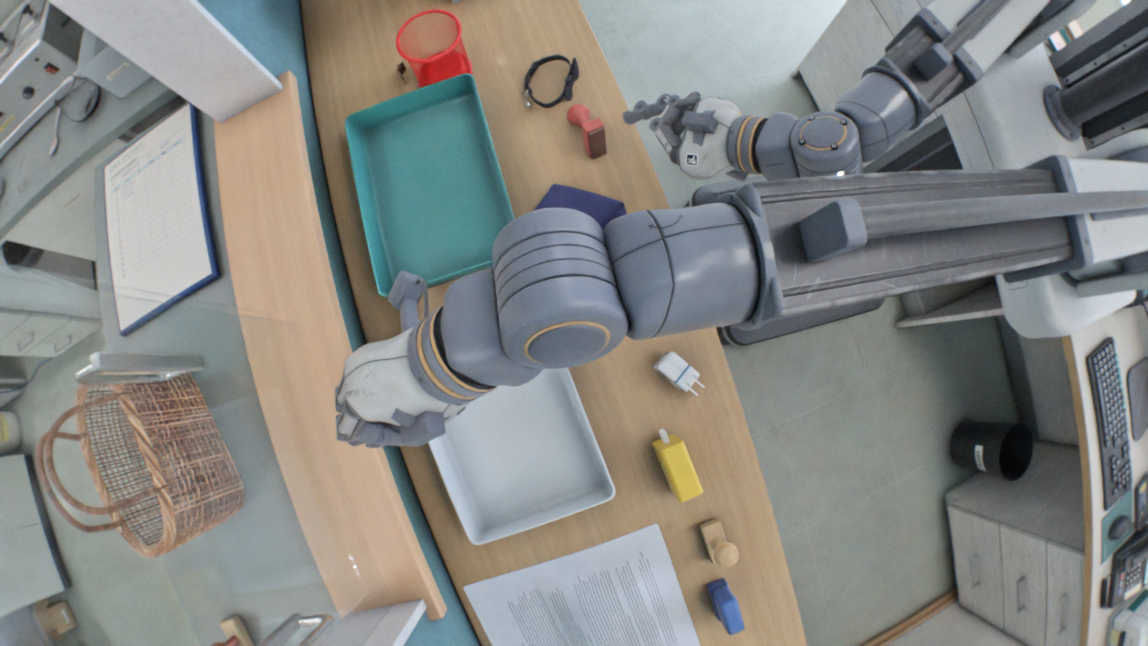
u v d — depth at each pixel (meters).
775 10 1.614
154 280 0.530
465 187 0.623
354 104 0.637
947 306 1.367
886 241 0.225
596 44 0.644
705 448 0.600
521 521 0.570
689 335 0.611
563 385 0.603
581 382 0.607
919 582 1.439
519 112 0.635
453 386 0.264
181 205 0.539
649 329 0.234
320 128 0.634
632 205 0.624
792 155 0.402
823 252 0.206
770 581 0.585
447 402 0.277
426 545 0.568
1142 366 0.735
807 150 0.373
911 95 0.348
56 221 0.771
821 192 0.226
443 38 0.645
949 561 1.444
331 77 0.641
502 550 0.589
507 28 0.646
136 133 0.734
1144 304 0.755
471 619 0.581
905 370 1.504
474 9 0.650
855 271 0.223
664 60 1.589
